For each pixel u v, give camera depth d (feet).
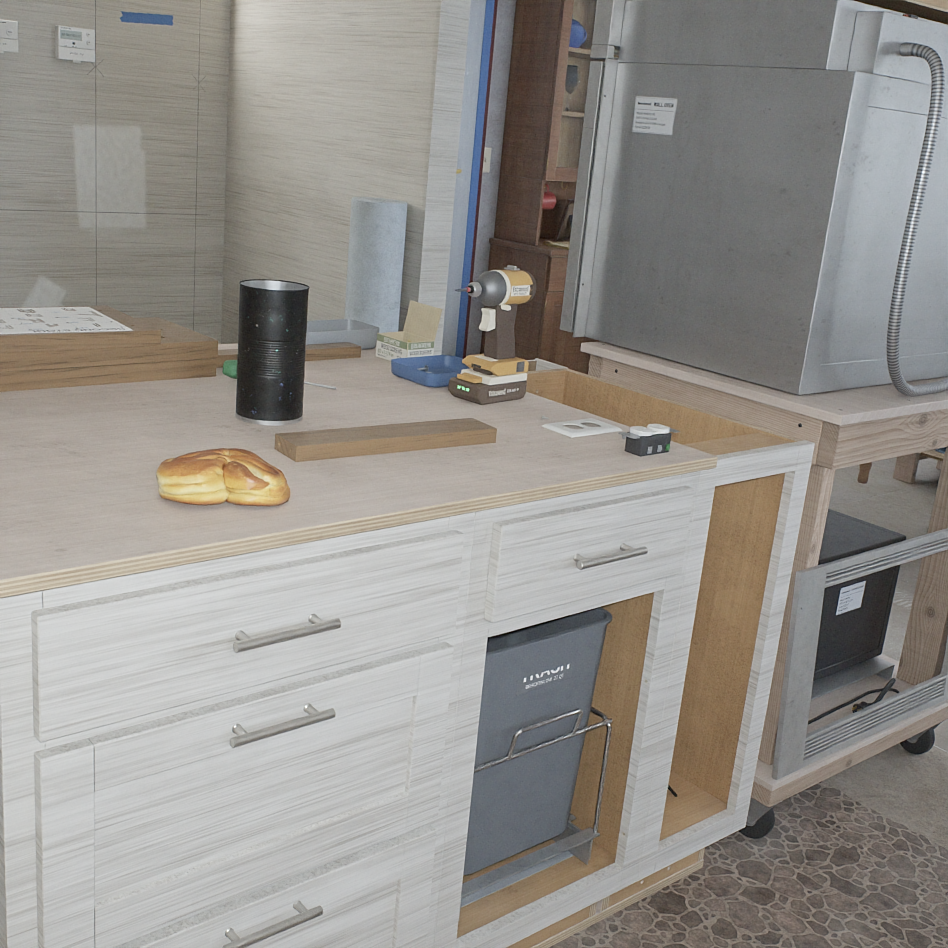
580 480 5.241
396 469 5.135
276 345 5.529
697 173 7.585
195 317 15.635
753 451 6.273
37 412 5.479
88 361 6.033
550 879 6.395
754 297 7.361
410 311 7.527
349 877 5.041
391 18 12.304
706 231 7.585
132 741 4.134
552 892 6.287
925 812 8.494
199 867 4.510
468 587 5.109
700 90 7.490
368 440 5.283
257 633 4.356
